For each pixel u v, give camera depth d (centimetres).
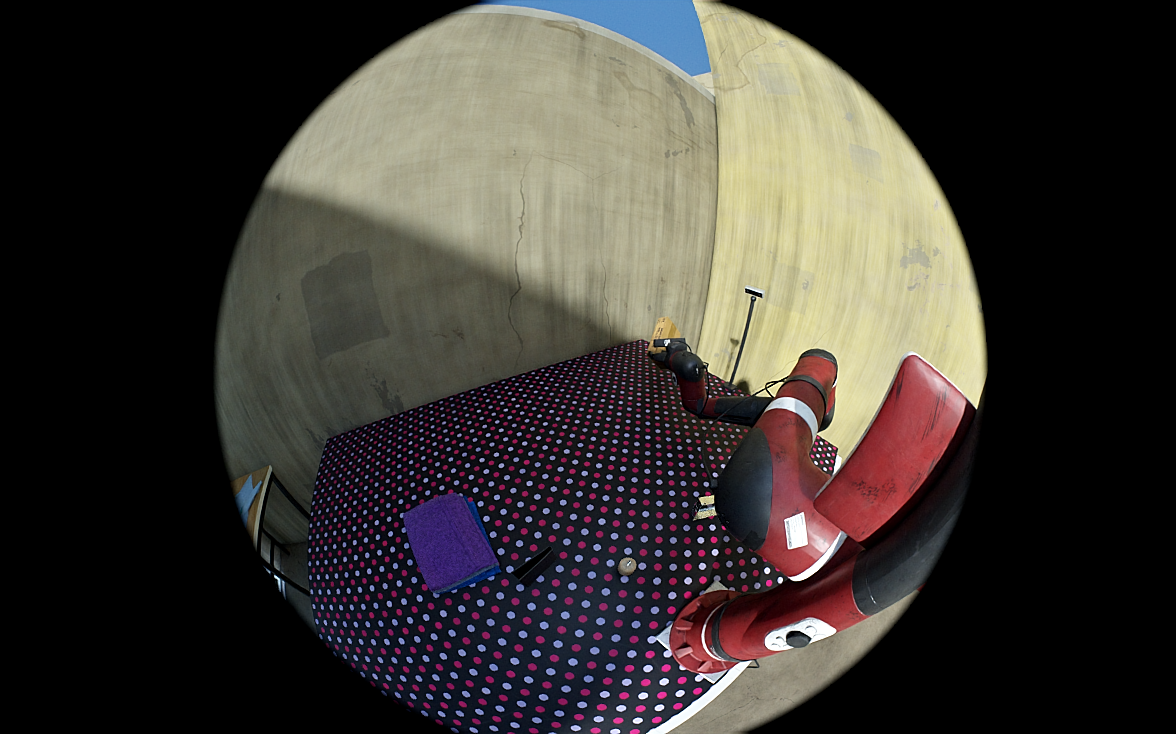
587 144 79.5
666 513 53.7
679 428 82.4
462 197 65.4
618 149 88.3
